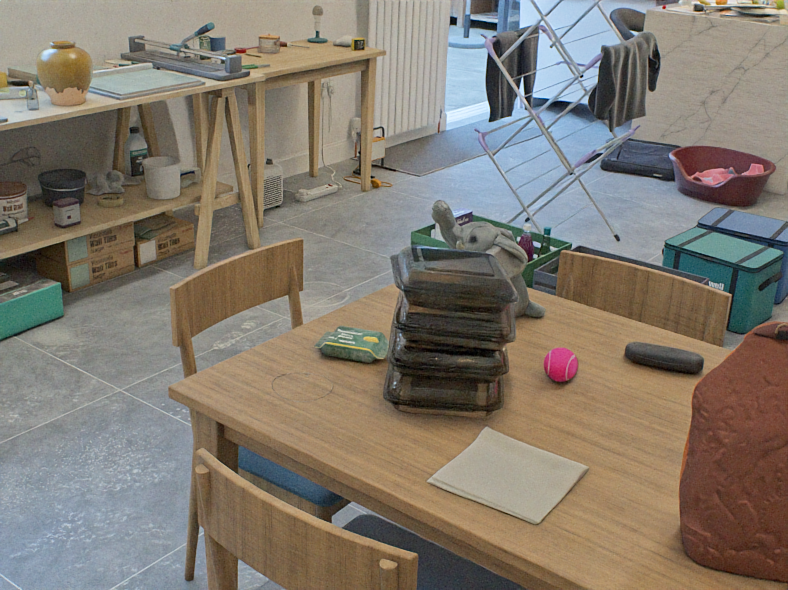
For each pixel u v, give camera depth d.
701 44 5.884
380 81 6.102
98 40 4.579
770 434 1.406
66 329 3.880
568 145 6.682
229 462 2.009
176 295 2.260
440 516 1.605
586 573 1.489
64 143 4.582
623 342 2.213
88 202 4.327
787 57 5.613
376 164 6.048
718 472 1.445
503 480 1.696
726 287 4.054
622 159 6.139
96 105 3.806
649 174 6.065
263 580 2.593
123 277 4.366
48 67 3.692
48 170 4.554
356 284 4.394
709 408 1.438
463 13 11.075
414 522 1.714
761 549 1.466
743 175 5.484
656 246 4.976
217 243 4.784
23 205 4.070
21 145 4.413
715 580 1.486
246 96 5.394
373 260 4.660
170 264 4.522
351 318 2.273
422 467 1.731
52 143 4.533
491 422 1.878
